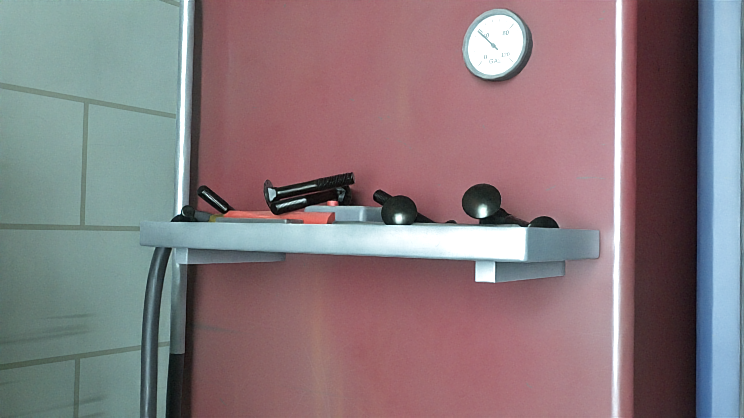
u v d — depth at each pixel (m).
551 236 0.682
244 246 0.816
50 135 1.138
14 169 1.091
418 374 0.924
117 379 1.237
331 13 1.022
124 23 1.249
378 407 0.955
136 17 1.269
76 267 1.174
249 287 1.087
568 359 0.820
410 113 0.945
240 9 1.118
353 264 0.985
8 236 1.083
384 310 0.955
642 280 0.824
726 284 0.734
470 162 0.895
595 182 0.811
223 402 1.107
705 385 0.743
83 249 1.184
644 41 0.832
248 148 1.098
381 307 0.958
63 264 1.156
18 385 1.095
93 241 1.199
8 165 1.083
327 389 1.001
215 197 0.943
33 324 1.115
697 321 0.757
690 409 1.025
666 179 0.914
